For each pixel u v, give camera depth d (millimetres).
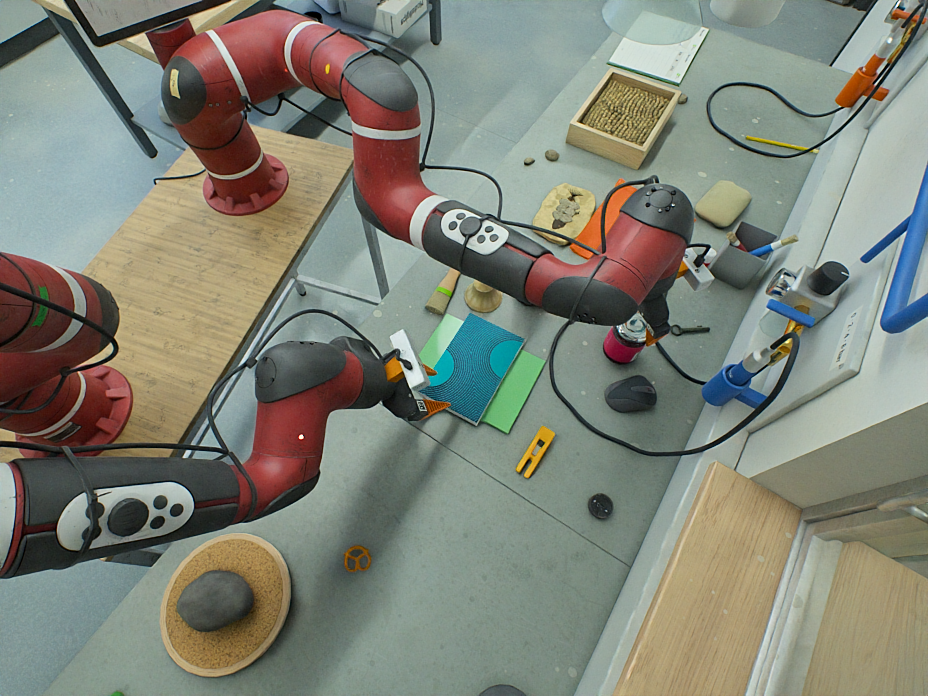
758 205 1173
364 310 2057
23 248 2232
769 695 567
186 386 970
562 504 855
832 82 1384
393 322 1031
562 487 869
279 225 1162
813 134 1286
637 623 675
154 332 1029
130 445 470
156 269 1106
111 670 748
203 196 1209
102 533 414
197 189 1220
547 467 886
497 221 686
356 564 809
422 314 1040
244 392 1889
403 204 738
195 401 955
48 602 1558
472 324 999
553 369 971
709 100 1342
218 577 739
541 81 2753
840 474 591
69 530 393
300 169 1249
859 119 1149
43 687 1453
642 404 905
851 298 689
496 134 2554
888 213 765
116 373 974
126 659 755
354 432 920
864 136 1122
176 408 949
